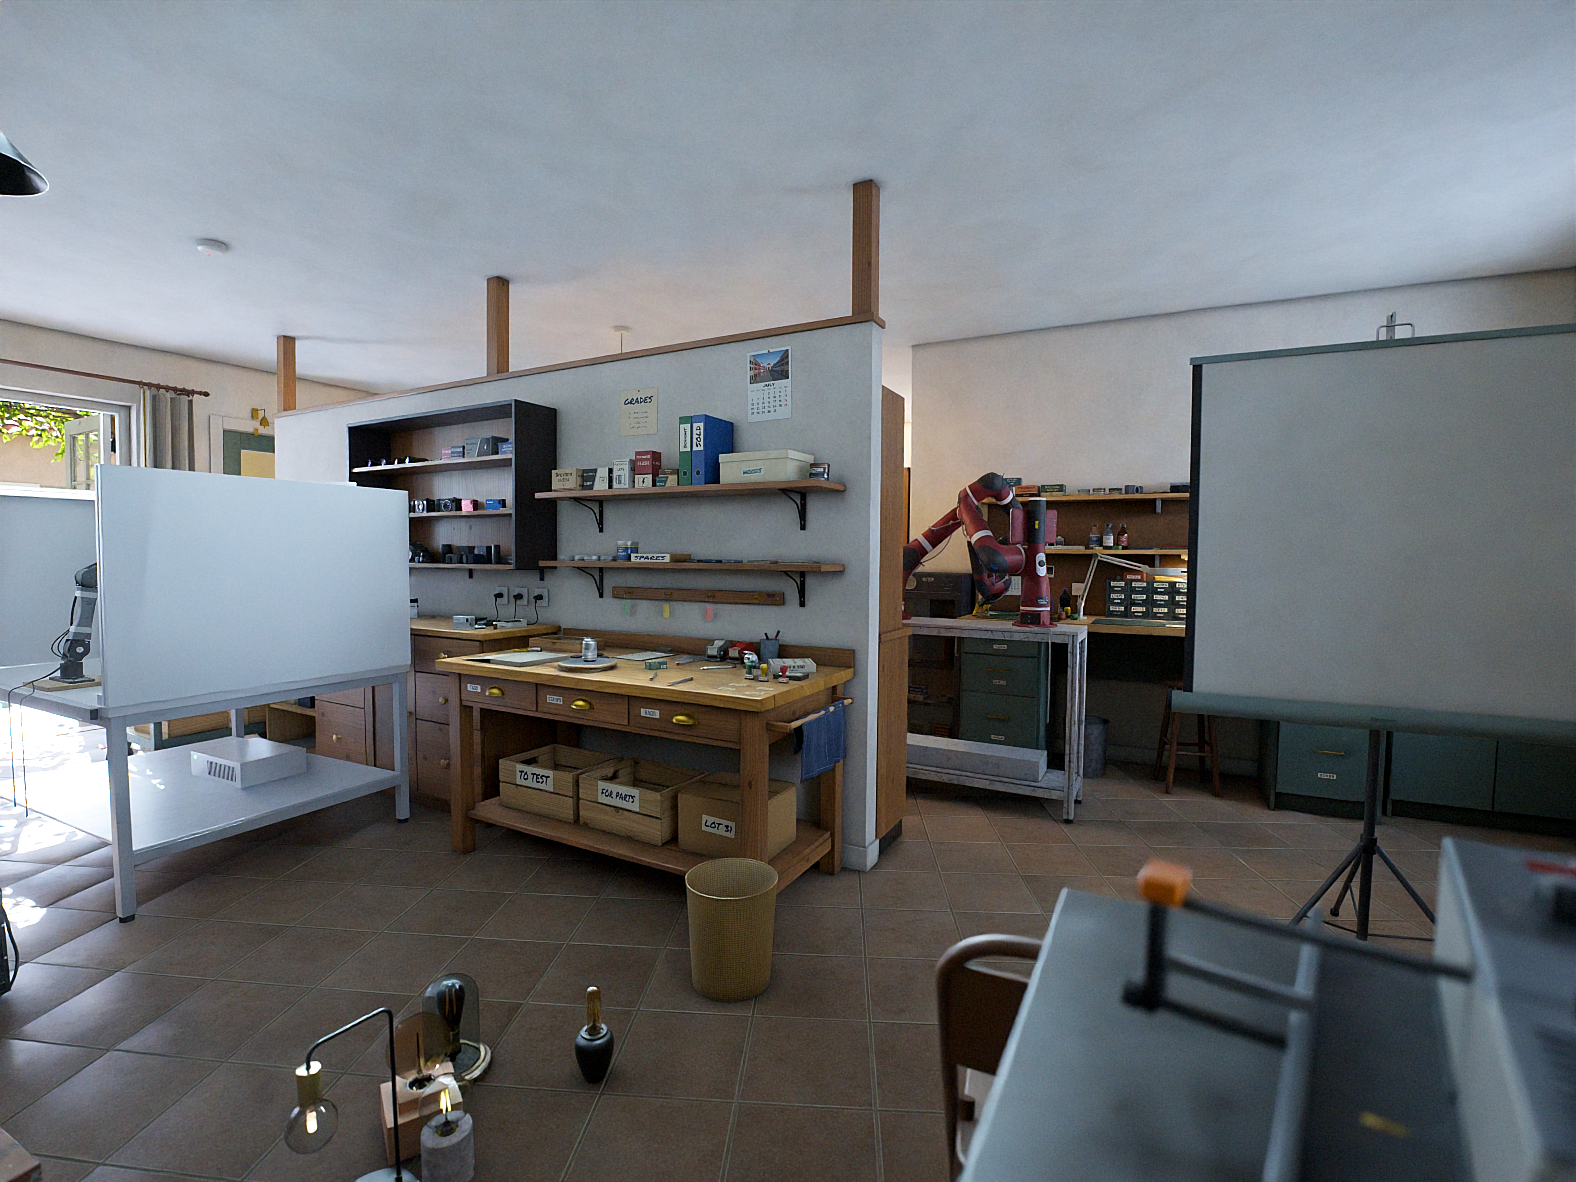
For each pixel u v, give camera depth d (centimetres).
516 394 354.5
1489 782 310.1
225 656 249.2
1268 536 208.3
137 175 257.5
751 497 293.0
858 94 215.3
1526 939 30.2
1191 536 217.8
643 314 419.1
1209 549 215.6
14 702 243.6
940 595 432.2
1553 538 178.2
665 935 226.4
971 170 257.9
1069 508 433.9
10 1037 168.1
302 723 424.3
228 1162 135.8
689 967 208.7
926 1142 145.2
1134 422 416.7
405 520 312.7
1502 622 183.7
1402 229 293.5
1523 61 189.3
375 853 284.3
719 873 213.1
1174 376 406.0
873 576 273.6
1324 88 205.8
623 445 323.5
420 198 279.7
